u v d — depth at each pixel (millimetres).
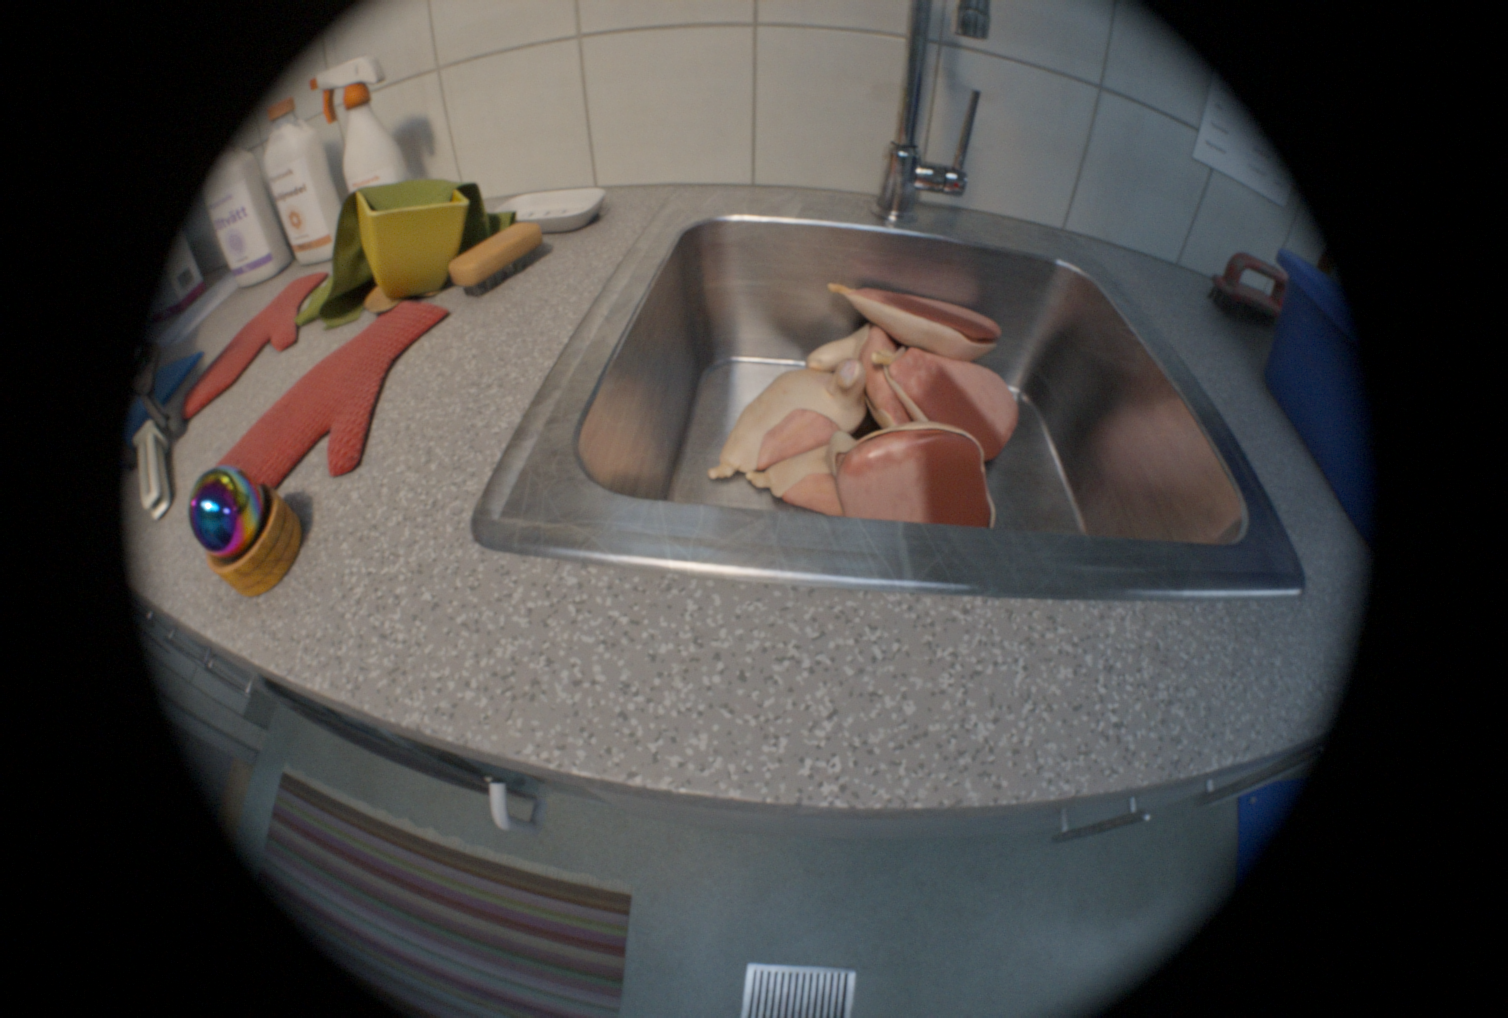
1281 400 326
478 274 371
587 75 468
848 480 322
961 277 503
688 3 401
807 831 660
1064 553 226
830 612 211
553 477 254
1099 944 653
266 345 374
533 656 195
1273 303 429
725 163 551
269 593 202
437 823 842
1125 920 675
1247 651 185
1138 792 168
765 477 476
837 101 479
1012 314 523
